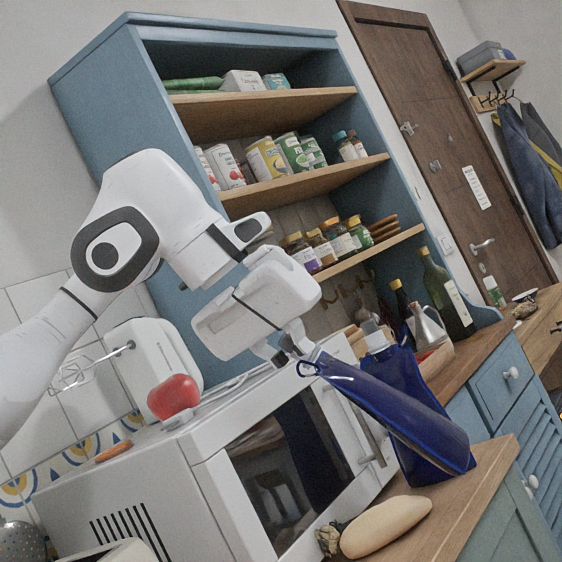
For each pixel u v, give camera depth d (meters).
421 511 1.107
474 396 1.890
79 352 1.466
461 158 3.653
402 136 3.185
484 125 4.158
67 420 1.386
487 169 3.897
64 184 1.618
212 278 0.955
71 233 1.580
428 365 1.925
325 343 1.337
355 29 3.204
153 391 1.178
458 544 1.031
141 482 1.074
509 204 3.954
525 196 4.123
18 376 0.962
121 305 1.596
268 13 2.670
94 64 1.605
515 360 2.171
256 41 1.940
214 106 1.732
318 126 2.410
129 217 0.923
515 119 4.125
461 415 1.782
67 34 1.812
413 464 1.252
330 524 1.114
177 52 1.833
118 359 1.381
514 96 4.732
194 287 0.958
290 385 1.213
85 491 1.134
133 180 0.930
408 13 3.844
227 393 1.234
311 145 2.042
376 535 1.071
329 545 1.099
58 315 1.049
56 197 1.587
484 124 4.165
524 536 1.251
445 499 1.155
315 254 1.901
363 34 3.294
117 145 1.623
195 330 1.033
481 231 3.474
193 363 1.474
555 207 4.058
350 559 1.105
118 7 2.009
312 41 2.201
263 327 0.969
